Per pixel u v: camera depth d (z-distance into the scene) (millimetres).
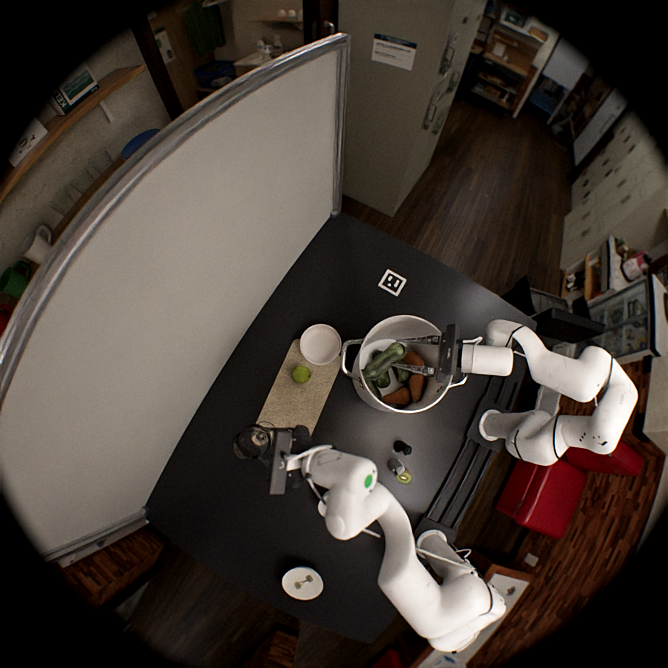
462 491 886
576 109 3076
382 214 2252
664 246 1136
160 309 539
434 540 756
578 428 483
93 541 495
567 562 959
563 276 2166
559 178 2650
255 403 968
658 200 974
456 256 2155
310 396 980
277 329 1052
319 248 1162
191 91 2305
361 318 1074
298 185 805
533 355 538
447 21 688
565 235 2267
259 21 1483
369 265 1144
